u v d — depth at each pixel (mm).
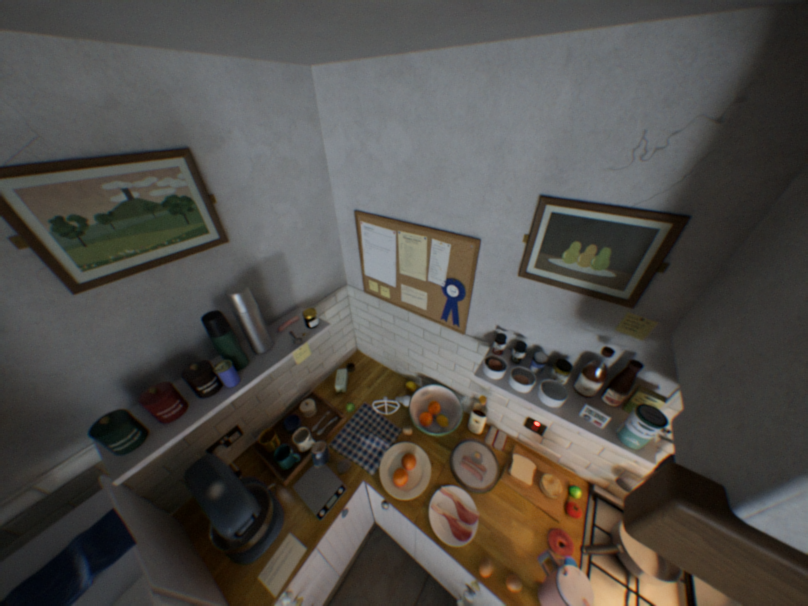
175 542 938
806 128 493
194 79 778
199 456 1187
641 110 599
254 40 637
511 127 754
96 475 894
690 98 552
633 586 981
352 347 1885
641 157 635
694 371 587
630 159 647
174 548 897
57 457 805
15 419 711
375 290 1464
